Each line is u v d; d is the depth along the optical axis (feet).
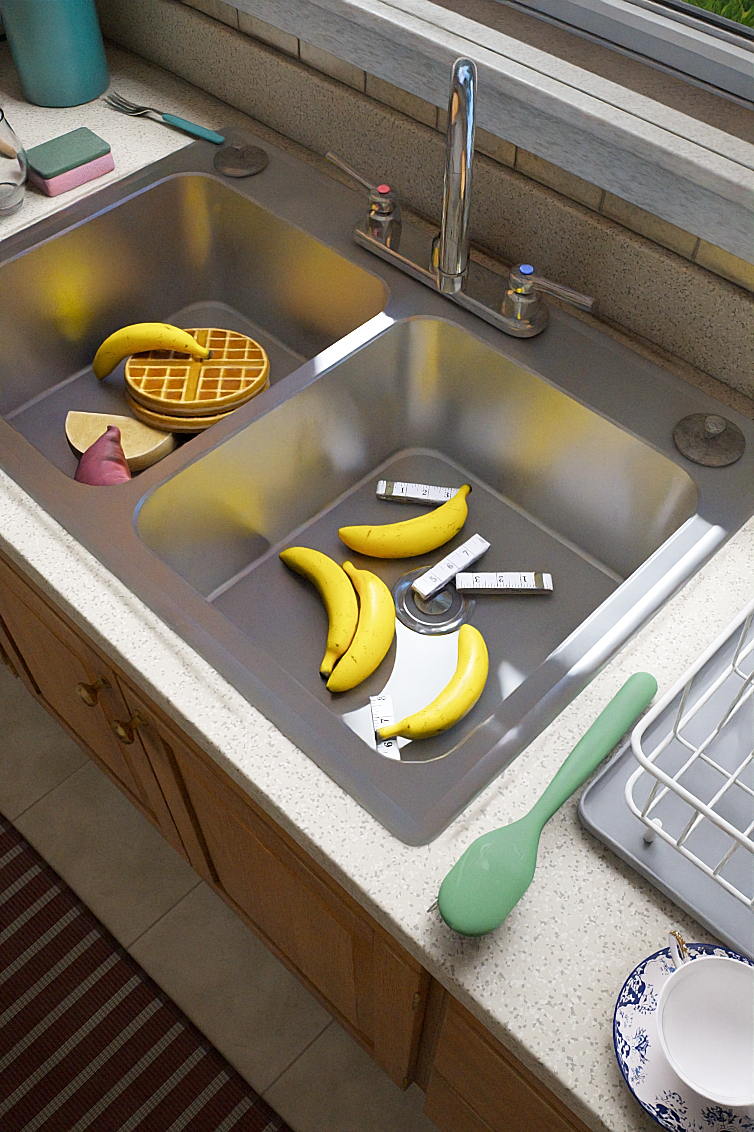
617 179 3.200
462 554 3.626
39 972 5.060
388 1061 4.242
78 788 5.695
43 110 4.386
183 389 3.912
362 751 2.545
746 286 3.109
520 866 2.245
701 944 2.215
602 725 2.504
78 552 2.932
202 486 3.228
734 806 2.450
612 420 3.240
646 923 2.296
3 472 3.118
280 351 4.340
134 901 5.313
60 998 4.986
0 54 4.691
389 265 3.709
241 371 4.020
